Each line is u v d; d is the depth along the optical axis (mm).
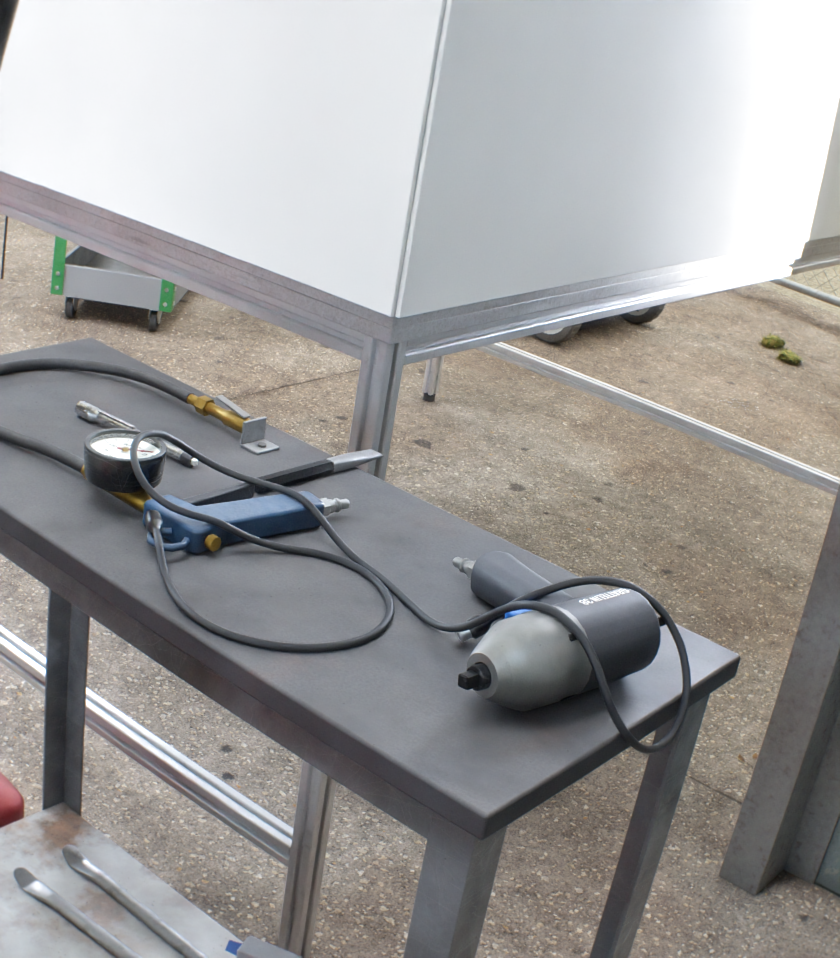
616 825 2201
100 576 1039
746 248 1961
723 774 2380
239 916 1869
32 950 1457
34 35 1638
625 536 3220
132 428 1265
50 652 1605
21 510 1108
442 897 901
